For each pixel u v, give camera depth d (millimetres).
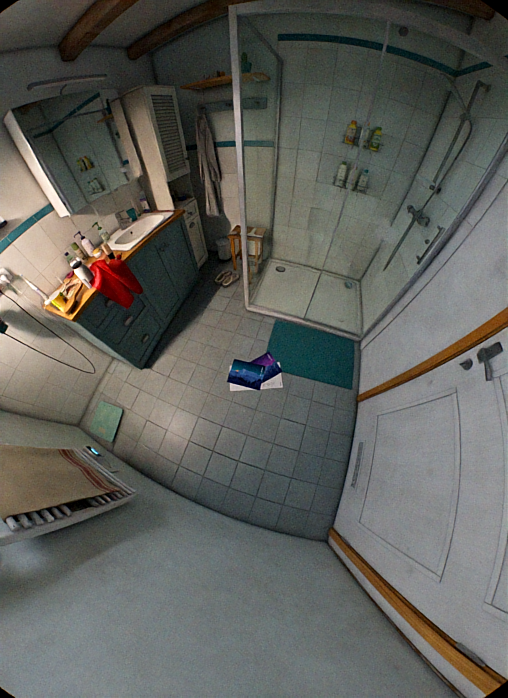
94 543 333
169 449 1176
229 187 1458
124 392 1380
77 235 852
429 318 714
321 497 1000
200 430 1246
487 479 239
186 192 1406
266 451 1172
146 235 1015
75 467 559
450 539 243
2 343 578
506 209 241
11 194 375
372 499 698
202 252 1977
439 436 486
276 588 405
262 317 1712
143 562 362
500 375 301
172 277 1443
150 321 1363
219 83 617
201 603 279
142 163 939
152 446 1181
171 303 1564
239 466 1127
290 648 156
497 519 155
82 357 1189
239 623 232
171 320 1724
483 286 396
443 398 527
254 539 756
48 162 408
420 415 629
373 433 953
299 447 1176
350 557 576
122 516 547
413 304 871
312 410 1298
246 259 1238
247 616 262
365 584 401
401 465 624
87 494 459
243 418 1286
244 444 1198
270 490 1044
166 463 1127
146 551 419
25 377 747
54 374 963
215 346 1574
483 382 362
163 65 486
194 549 538
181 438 1217
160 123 717
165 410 1314
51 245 714
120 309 1027
